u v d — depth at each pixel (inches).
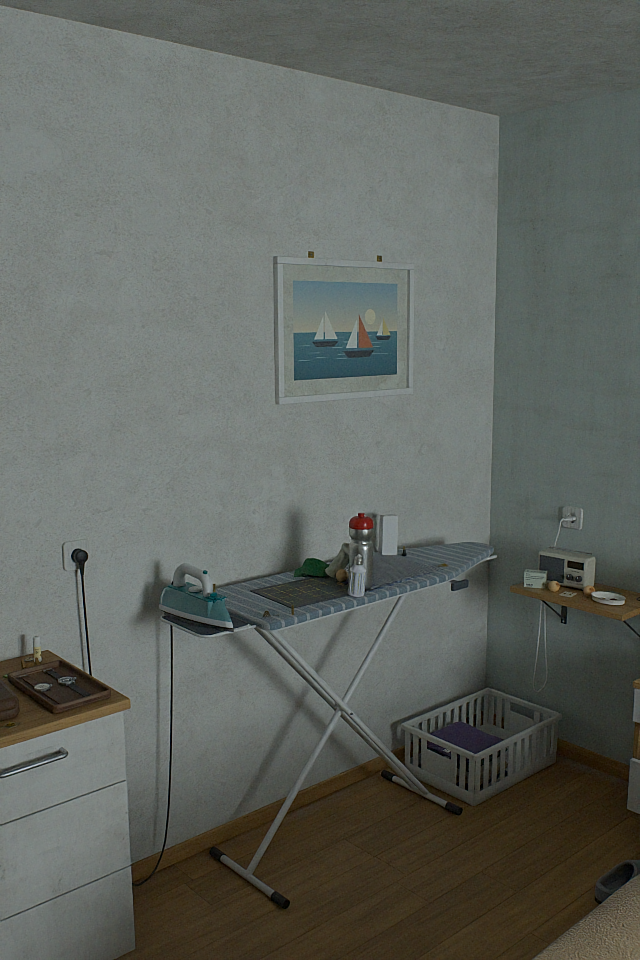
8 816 79.38
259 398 113.43
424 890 107.40
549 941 98.09
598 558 132.77
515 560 144.18
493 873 110.60
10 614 95.36
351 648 129.71
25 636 96.78
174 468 106.51
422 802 127.39
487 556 127.41
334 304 119.17
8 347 91.71
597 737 136.38
